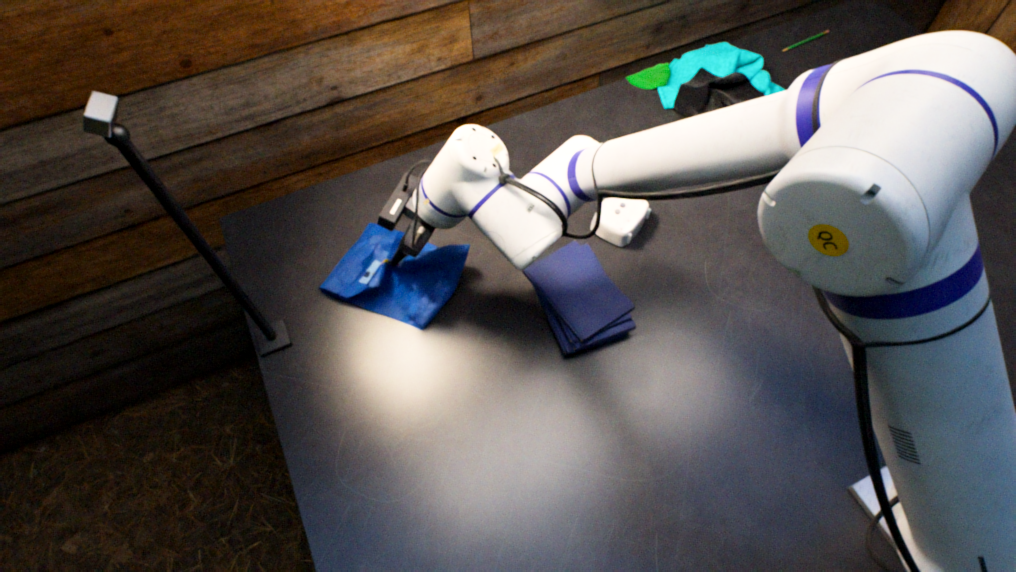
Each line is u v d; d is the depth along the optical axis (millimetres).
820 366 1132
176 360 1851
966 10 2089
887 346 496
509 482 1022
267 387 1118
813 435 1061
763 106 649
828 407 1089
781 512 993
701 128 719
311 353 1155
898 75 475
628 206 1279
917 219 401
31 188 1218
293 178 1497
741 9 1721
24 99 1082
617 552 962
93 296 1514
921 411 522
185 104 1225
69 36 1038
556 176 965
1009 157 1413
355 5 1214
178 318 1708
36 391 1683
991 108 454
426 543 972
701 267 1254
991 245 1278
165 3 1063
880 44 1641
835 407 1089
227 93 1245
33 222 1281
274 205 1353
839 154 426
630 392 1107
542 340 1166
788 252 486
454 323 1188
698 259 1265
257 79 1251
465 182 928
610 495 1009
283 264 1267
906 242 406
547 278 1179
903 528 711
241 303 1036
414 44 1347
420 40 1346
